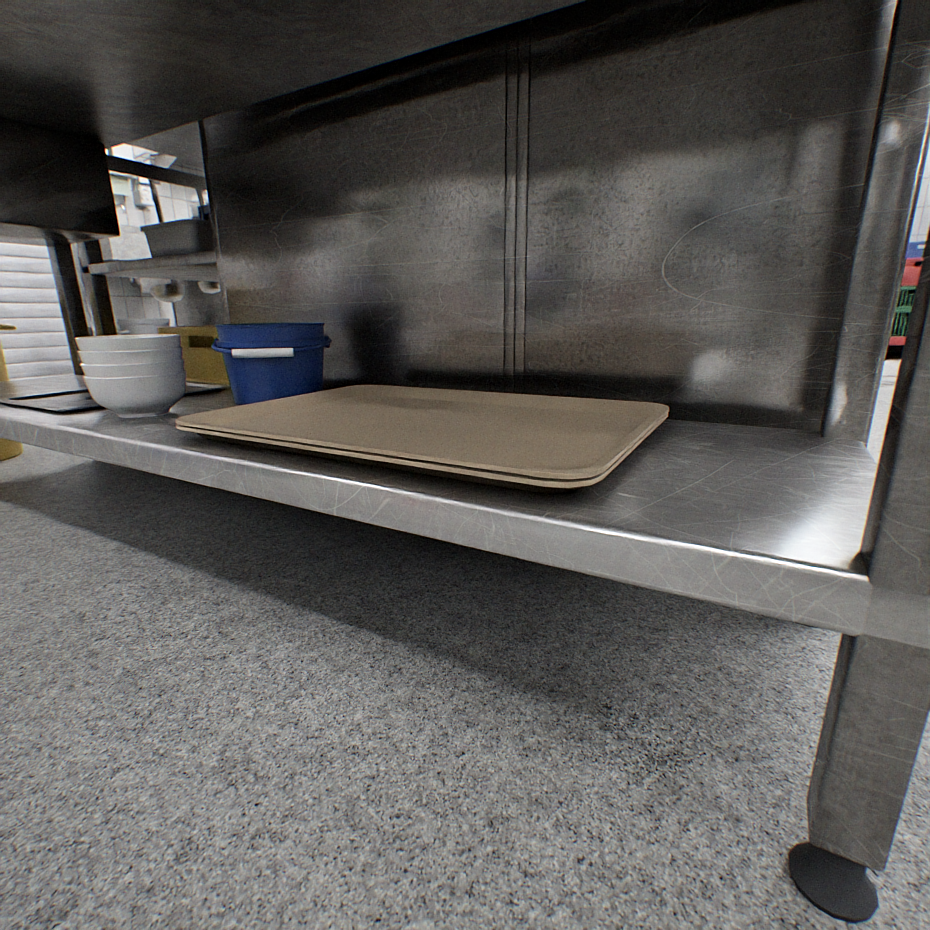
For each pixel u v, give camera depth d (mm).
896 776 306
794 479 456
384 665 596
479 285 856
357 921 345
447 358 920
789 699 535
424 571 813
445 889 363
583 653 612
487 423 660
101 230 1136
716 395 720
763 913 346
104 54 747
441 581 782
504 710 526
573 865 377
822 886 347
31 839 402
